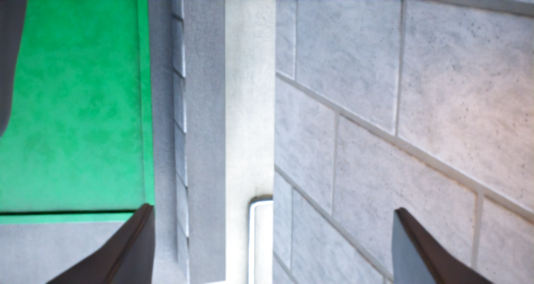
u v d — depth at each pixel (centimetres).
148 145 238.1
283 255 147.0
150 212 16.9
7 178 239.6
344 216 113.9
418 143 89.0
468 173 78.7
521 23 68.0
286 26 134.2
